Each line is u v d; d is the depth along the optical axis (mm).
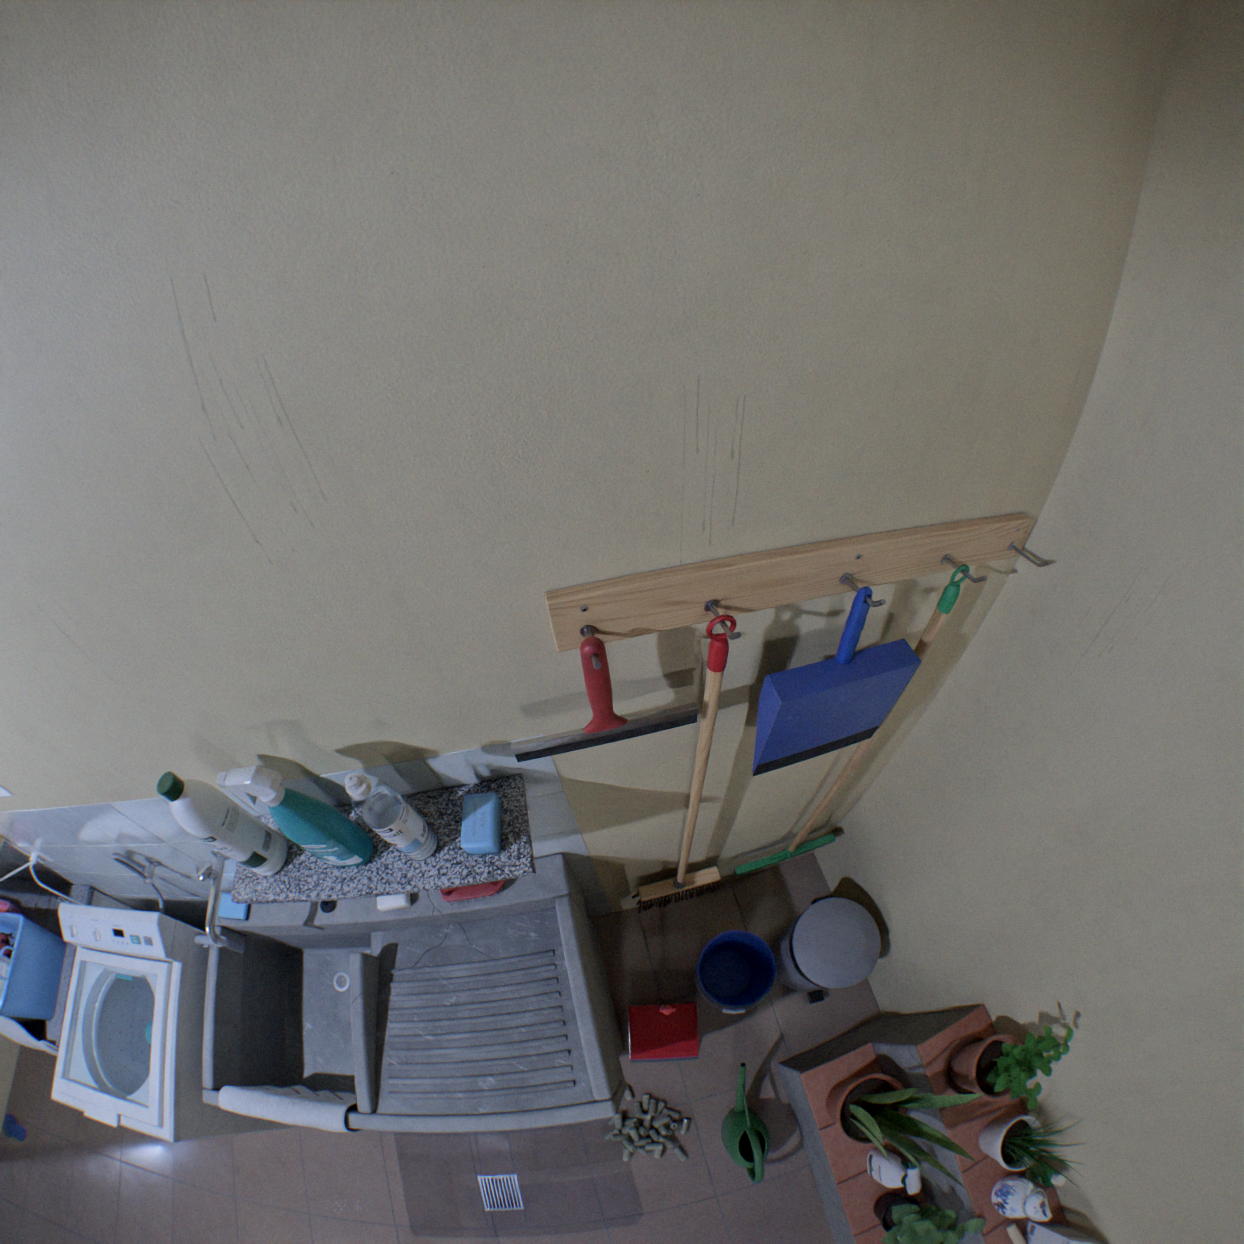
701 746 693
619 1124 1075
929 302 338
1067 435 487
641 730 604
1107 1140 294
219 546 357
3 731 381
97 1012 590
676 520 474
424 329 292
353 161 187
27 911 704
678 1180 932
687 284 309
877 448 457
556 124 204
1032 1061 471
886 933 1257
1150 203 201
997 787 790
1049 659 634
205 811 482
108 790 554
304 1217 679
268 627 438
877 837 1294
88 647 366
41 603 302
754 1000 1227
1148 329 295
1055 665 622
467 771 716
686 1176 941
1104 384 401
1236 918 231
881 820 1265
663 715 589
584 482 421
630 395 370
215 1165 725
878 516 530
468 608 492
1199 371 248
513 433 371
